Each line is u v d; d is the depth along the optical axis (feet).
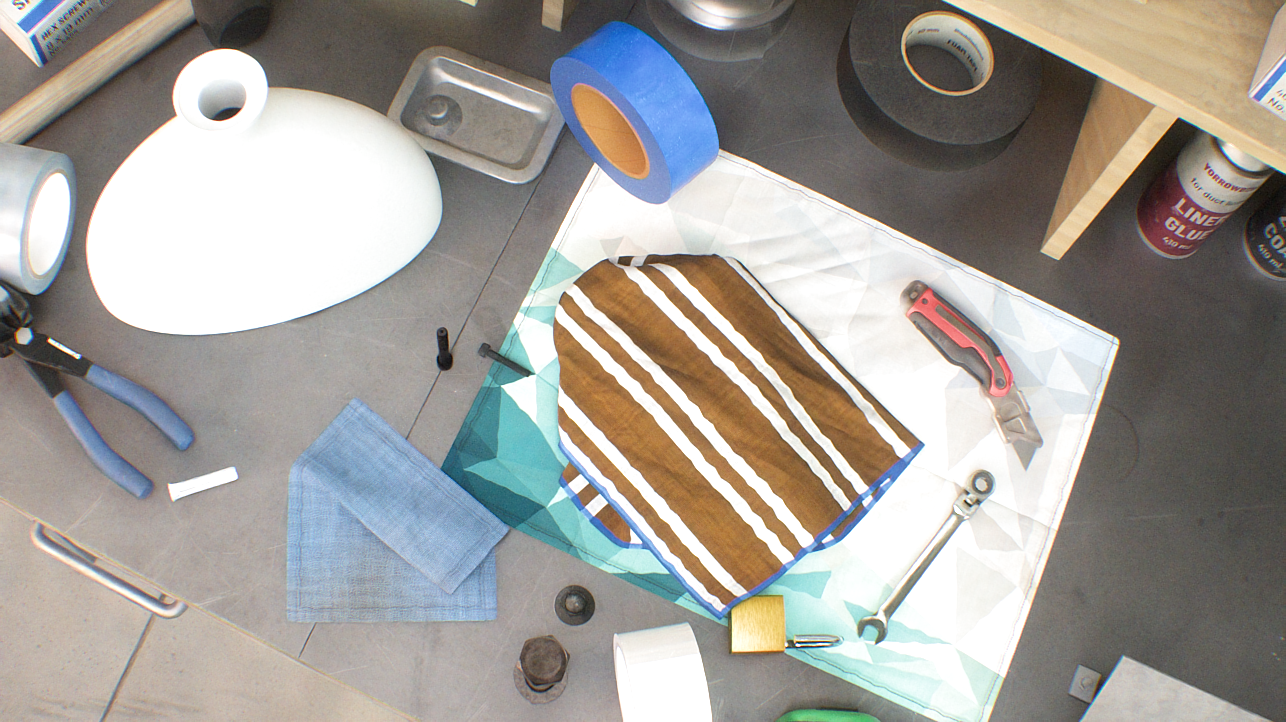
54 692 5.942
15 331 3.416
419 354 3.653
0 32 3.824
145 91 3.806
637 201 3.833
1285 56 2.923
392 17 3.940
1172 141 4.066
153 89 3.810
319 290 3.523
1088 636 3.591
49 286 3.611
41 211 3.598
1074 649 3.578
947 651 3.543
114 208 3.180
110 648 6.031
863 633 3.538
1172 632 3.614
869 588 3.574
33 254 3.572
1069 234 3.762
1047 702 3.529
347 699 6.078
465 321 3.691
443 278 3.720
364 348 3.644
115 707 5.955
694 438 3.580
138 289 3.328
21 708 5.902
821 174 3.913
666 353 3.643
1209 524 3.715
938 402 3.742
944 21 3.954
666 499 3.537
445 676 3.416
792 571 3.570
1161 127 3.195
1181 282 3.926
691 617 3.516
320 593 3.441
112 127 3.764
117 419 3.524
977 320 3.823
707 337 3.653
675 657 3.187
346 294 3.614
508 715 3.402
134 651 6.048
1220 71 3.106
